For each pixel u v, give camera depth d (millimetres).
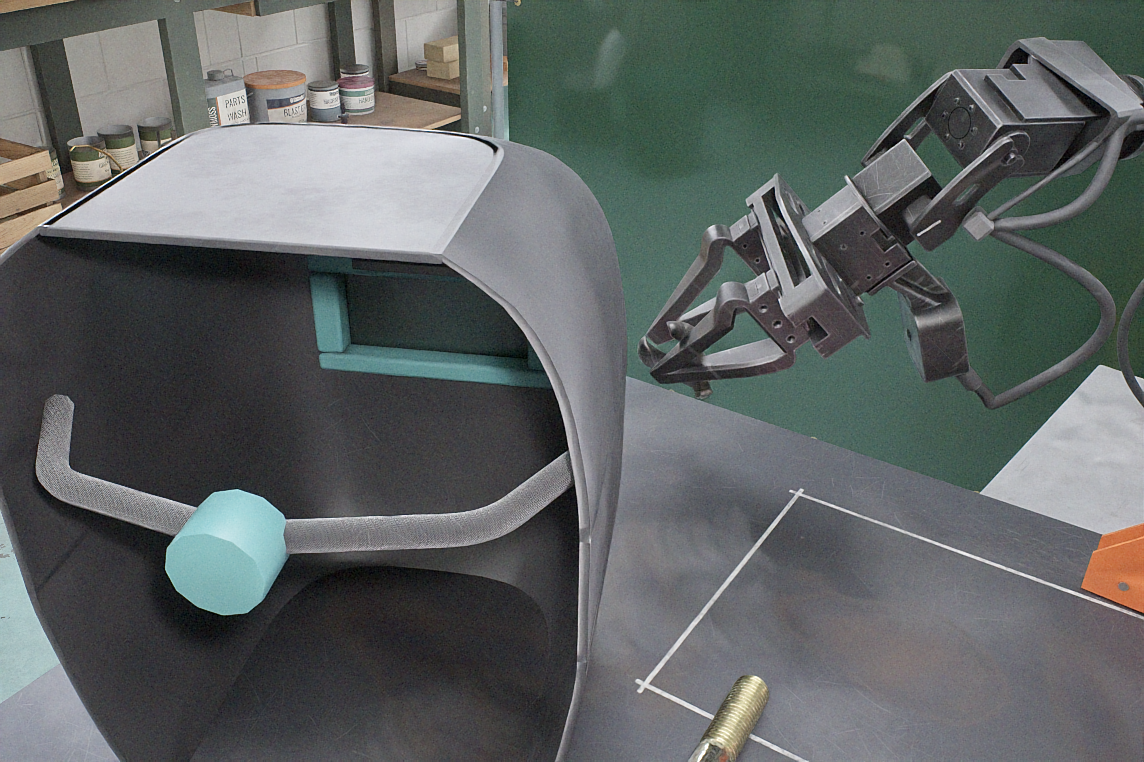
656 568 657
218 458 585
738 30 1714
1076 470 990
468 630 607
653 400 834
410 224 353
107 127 3166
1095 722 551
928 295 576
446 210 364
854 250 554
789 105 1719
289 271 588
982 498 725
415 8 4383
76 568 466
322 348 615
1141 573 615
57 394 441
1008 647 600
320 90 3625
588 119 1951
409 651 592
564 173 447
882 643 602
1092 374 1152
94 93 3276
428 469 649
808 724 549
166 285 520
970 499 724
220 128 446
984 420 1756
